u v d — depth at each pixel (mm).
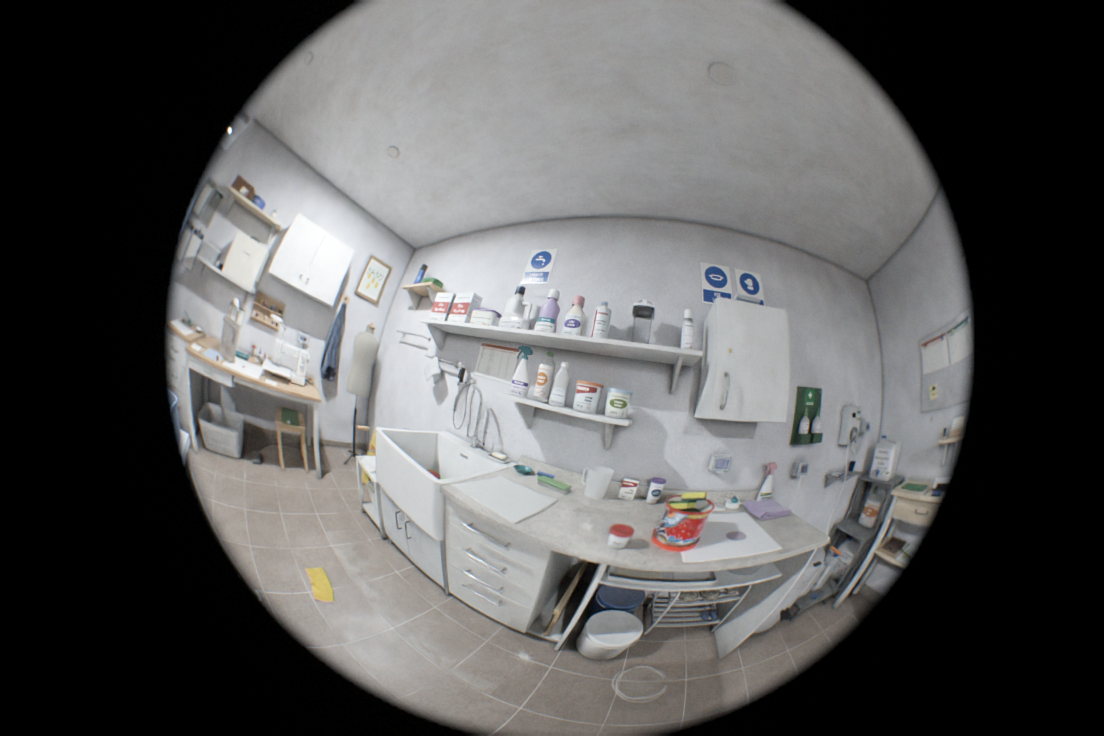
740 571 347
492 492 734
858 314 625
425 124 670
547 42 259
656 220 1369
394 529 675
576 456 1125
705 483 872
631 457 1043
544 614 498
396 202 1402
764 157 530
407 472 695
